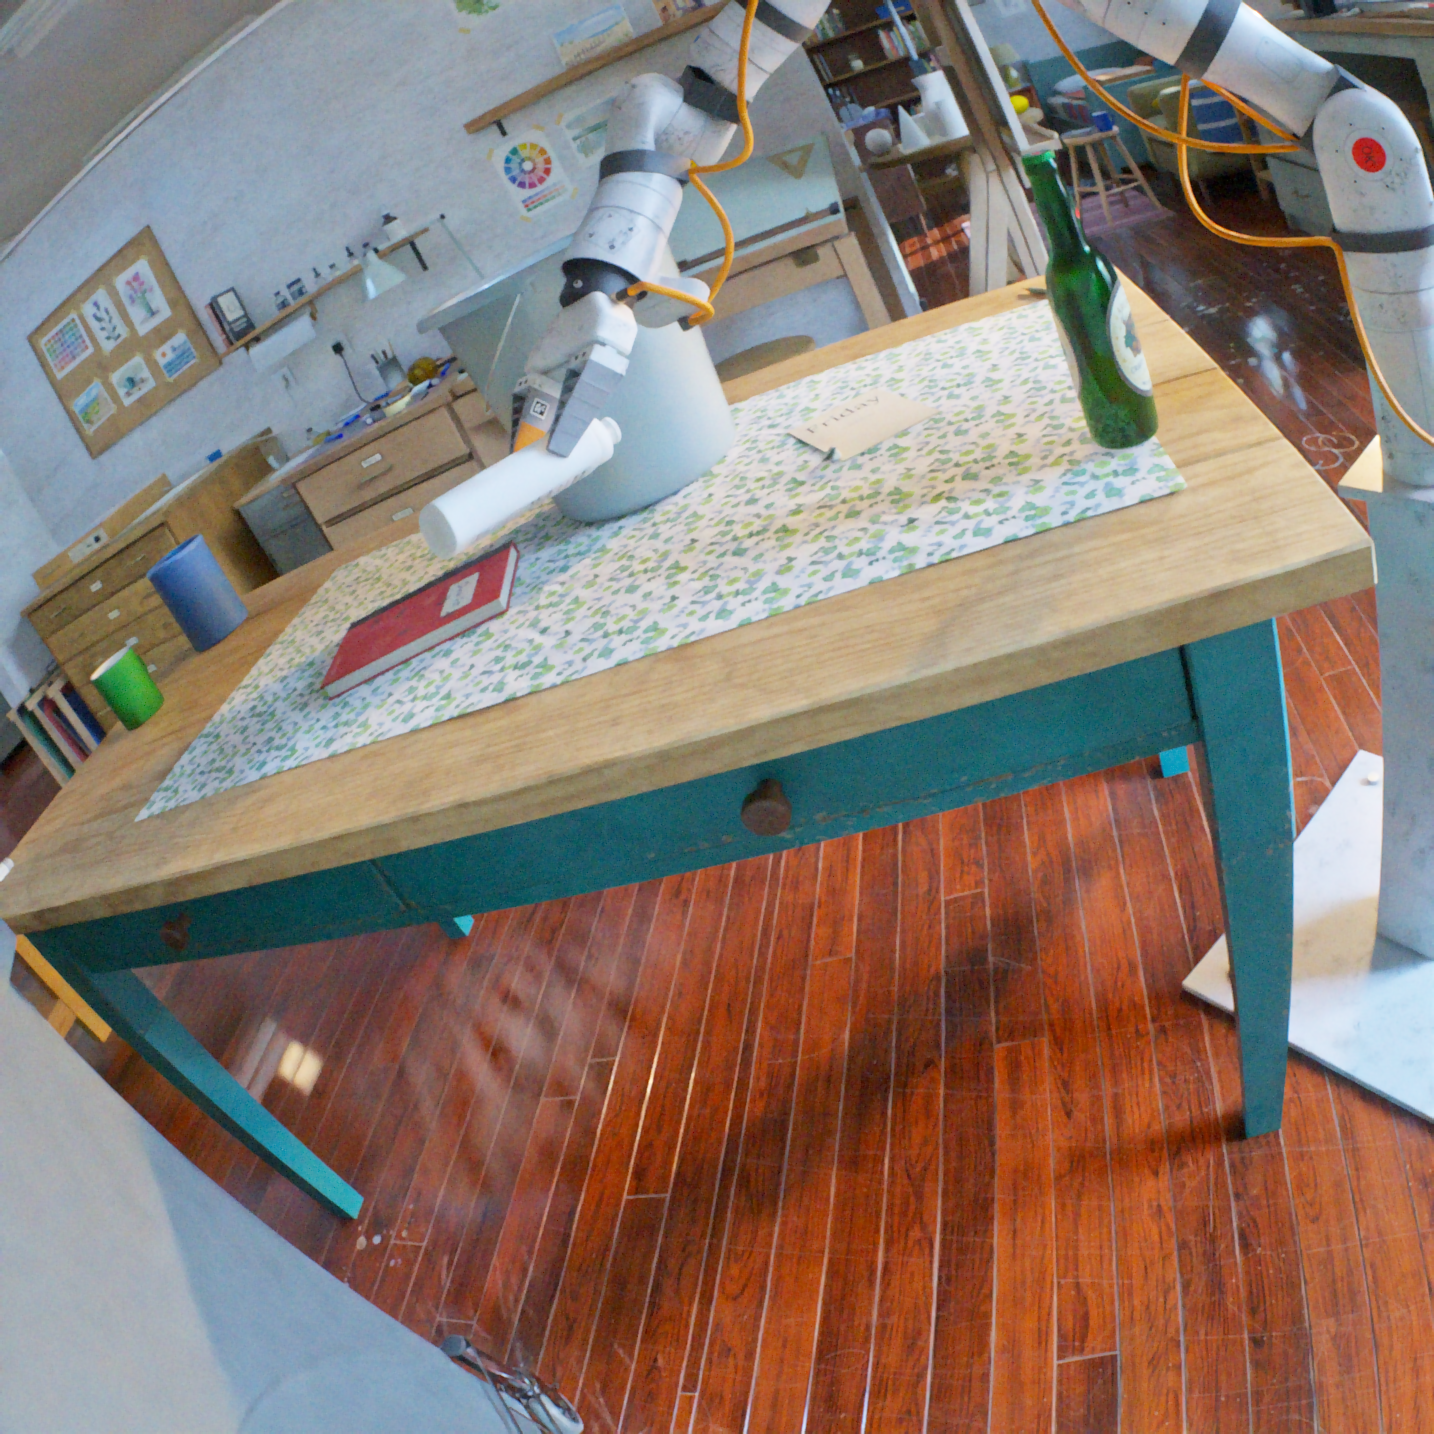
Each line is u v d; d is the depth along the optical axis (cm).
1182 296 307.1
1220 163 378.2
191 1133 167.8
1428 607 73.3
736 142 273.8
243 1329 50.5
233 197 298.4
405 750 79.4
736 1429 88.1
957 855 151.0
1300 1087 93.0
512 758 70.4
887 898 150.2
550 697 75.7
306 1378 53.3
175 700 128.3
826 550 75.7
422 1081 157.8
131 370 340.6
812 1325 96.8
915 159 254.6
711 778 71.7
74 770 371.5
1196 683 60.6
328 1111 159.7
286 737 94.4
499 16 256.7
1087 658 55.3
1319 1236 77.2
